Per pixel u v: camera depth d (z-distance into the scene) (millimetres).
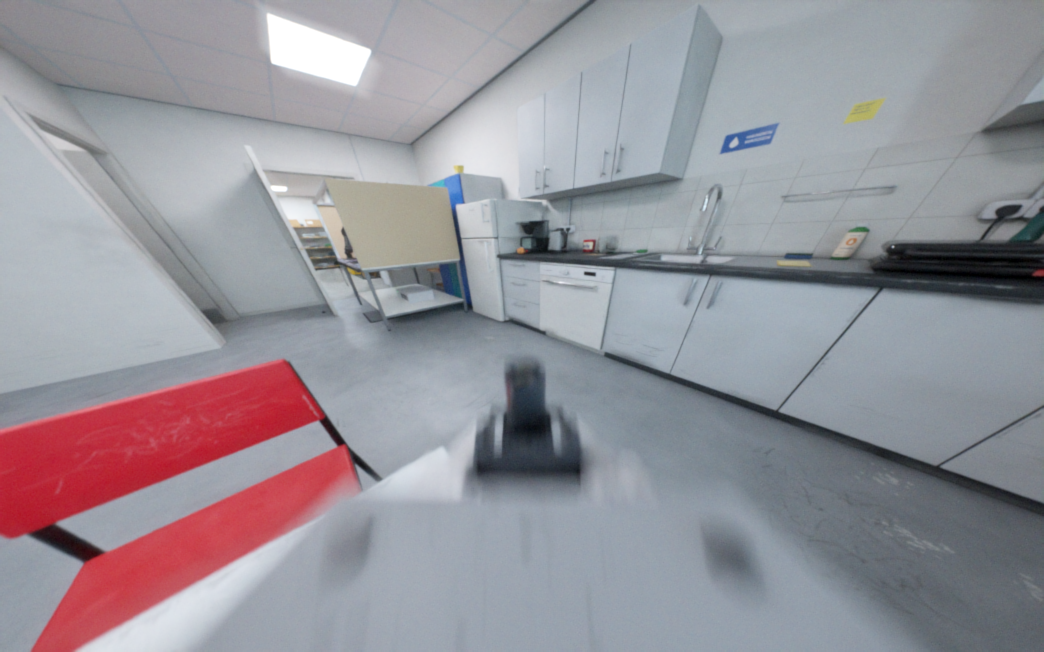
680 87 1102
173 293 1970
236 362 1965
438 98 2376
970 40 794
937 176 915
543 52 1749
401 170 3615
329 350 2112
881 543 716
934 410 801
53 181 1489
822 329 911
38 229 1519
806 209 1170
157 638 199
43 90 1753
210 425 492
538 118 1639
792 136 1119
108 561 442
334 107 2462
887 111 938
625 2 1341
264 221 2968
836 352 909
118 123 2179
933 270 747
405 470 334
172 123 2339
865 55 926
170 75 1903
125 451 432
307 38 1611
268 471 1019
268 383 533
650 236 1717
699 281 1137
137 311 1877
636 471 59
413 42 1678
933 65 848
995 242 684
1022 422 698
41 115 1569
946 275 744
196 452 488
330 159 3105
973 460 785
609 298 1519
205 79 1968
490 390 1486
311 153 2982
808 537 736
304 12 1425
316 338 2382
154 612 214
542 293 1936
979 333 691
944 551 693
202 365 1939
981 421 745
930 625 569
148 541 470
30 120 1455
